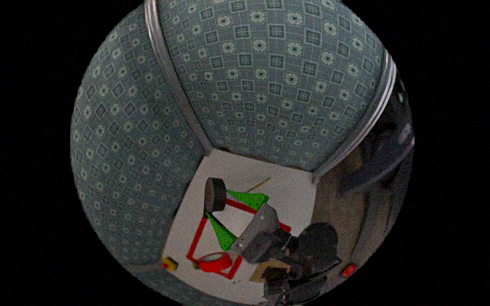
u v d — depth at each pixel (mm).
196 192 461
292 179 452
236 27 131
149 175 271
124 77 113
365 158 1011
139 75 159
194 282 140
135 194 207
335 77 139
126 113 162
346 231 587
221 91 283
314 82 171
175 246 282
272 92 245
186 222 371
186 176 470
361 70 81
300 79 181
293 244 88
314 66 144
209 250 290
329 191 1034
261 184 455
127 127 178
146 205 252
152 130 261
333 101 187
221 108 336
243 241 137
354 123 188
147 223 231
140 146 235
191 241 312
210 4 74
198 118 432
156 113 264
